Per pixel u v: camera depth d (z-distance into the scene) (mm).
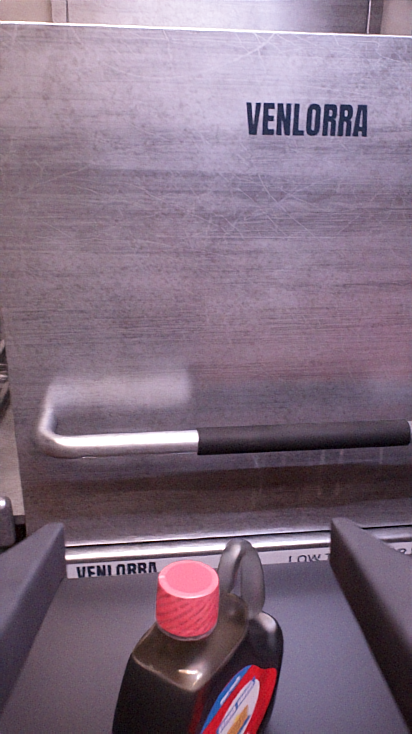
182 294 662
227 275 661
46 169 600
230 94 595
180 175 617
